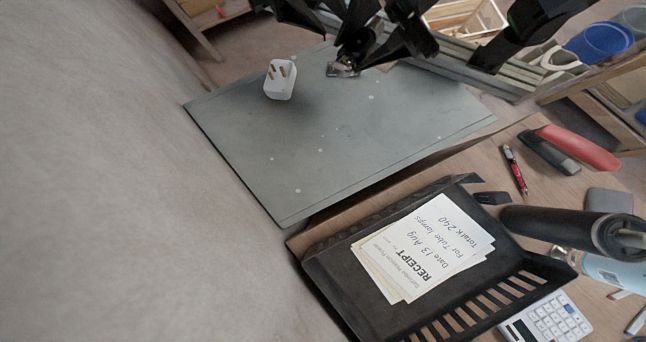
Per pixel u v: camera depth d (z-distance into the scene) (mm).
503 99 1158
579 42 864
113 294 101
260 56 1218
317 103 390
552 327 278
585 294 301
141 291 112
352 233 263
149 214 152
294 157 371
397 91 393
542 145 333
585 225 212
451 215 314
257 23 1260
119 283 106
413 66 402
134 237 130
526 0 242
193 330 120
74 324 83
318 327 231
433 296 298
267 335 162
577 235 215
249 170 367
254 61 1213
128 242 125
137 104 259
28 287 80
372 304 297
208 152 339
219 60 1192
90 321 88
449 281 301
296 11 242
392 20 208
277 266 254
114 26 414
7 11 184
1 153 104
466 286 300
